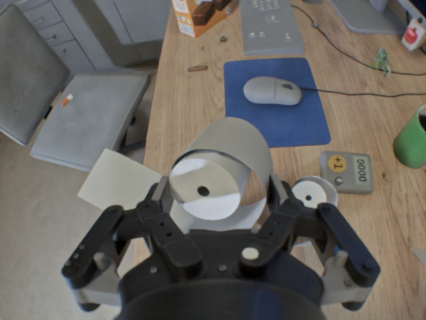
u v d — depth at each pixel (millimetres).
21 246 1229
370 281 84
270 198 169
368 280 84
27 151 1536
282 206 136
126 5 1116
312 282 87
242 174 167
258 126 449
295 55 521
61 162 863
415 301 283
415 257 310
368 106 438
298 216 126
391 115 421
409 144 337
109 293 92
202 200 172
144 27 1253
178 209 237
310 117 441
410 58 477
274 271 94
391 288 300
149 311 55
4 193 1418
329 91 460
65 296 1075
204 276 93
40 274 1141
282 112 455
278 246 98
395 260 316
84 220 1241
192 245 98
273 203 160
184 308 53
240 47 556
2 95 749
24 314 1051
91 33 1257
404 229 332
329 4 601
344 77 476
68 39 1274
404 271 305
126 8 1132
